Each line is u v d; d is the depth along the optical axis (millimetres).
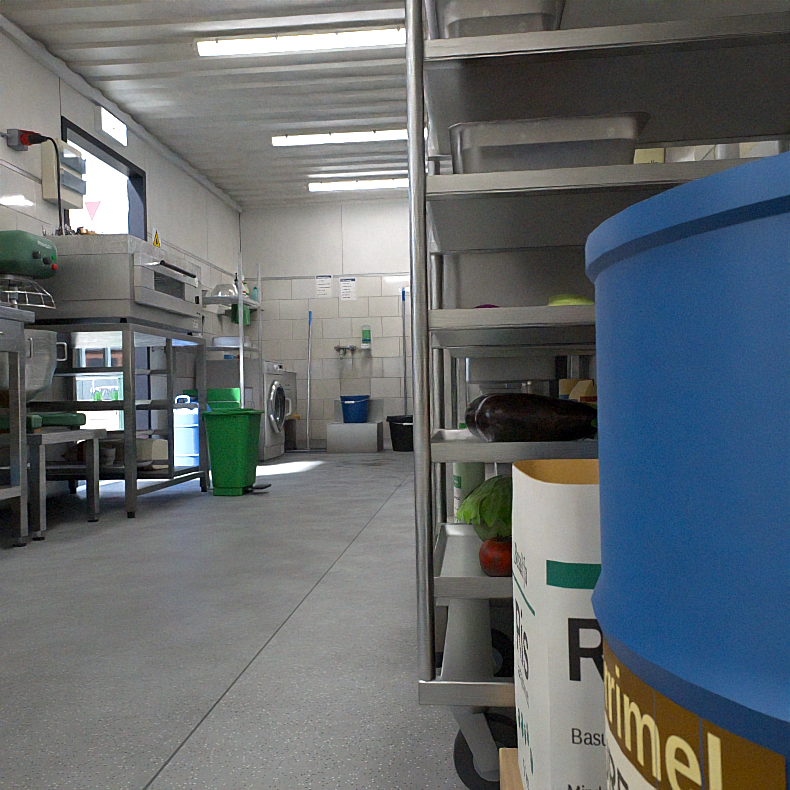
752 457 230
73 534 3025
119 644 1642
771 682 225
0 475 3795
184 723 1234
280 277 7674
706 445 245
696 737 252
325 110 5219
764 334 226
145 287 3507
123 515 3495
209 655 1555
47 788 1044
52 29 4070
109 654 1579
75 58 4445
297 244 7657
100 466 3772
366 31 4062
